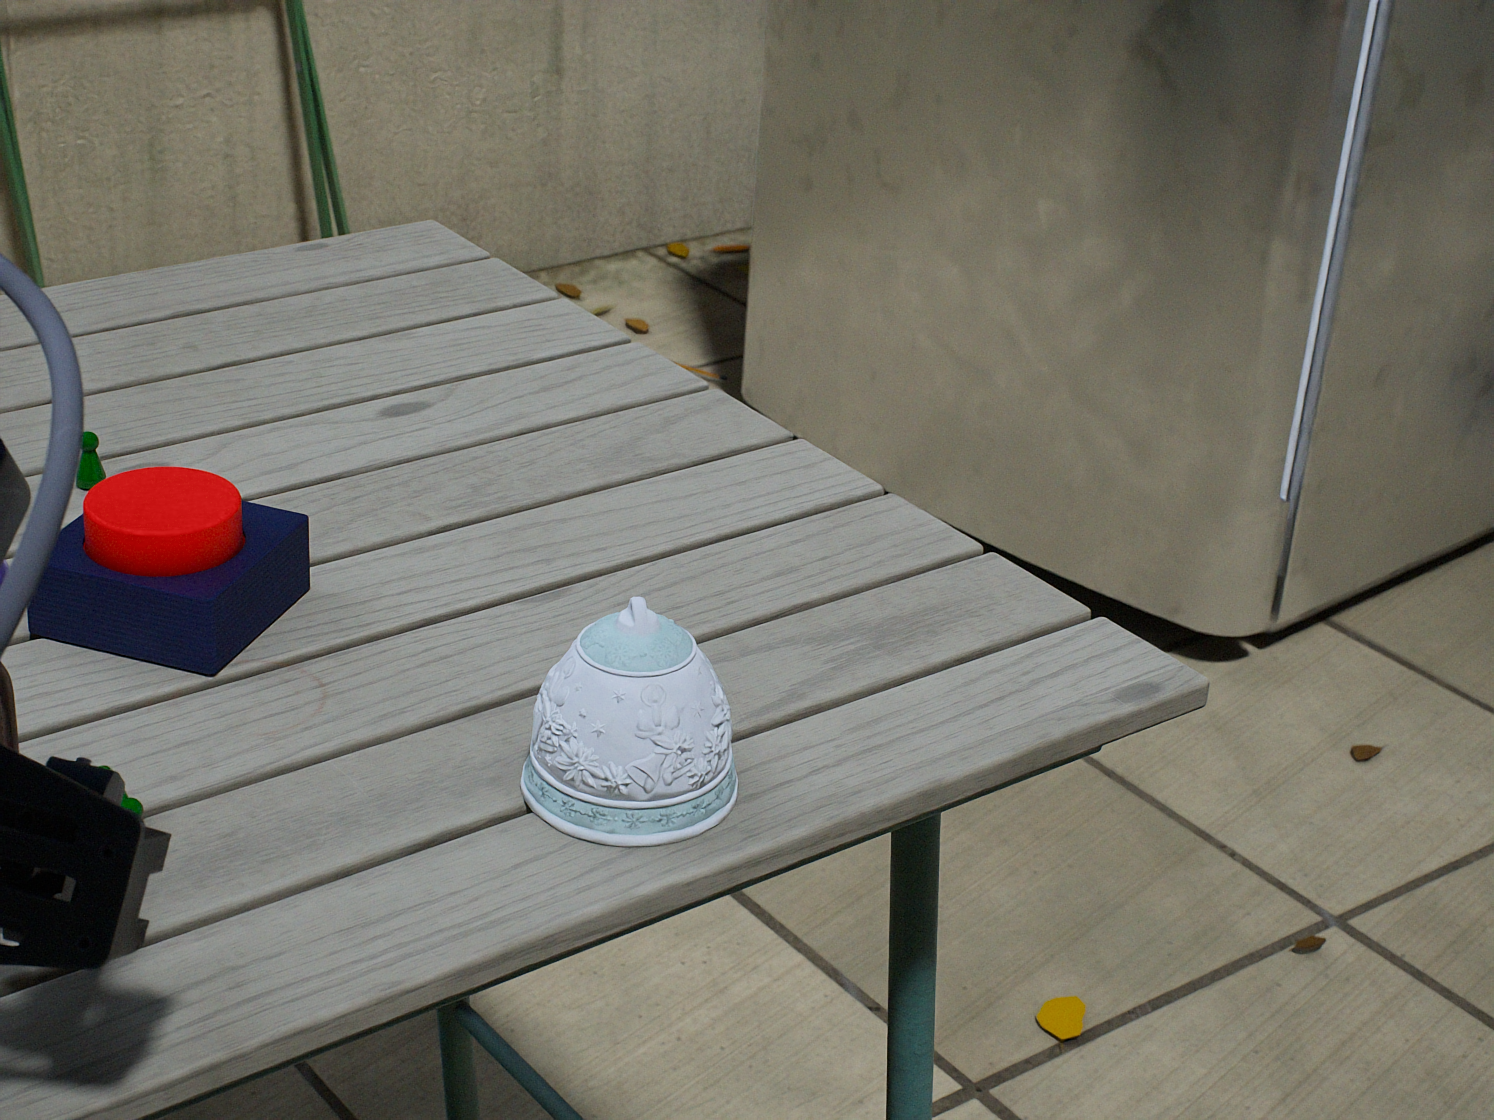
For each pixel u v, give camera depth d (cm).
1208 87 226.5
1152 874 216.0
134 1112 73.9
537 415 117.5
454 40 312.3
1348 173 228.9
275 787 88.0
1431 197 237.4
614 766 85.0
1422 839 223.6
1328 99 221.4
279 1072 185.6
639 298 328.6
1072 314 244.2
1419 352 247.1
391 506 108.1
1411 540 261.0
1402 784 231.7
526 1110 183.4
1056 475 251.7
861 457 272.7
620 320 321.3
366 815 86.8
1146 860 217.9
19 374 117.9
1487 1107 191.2
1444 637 257.9
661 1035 192.2
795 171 271.0
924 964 108.0
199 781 88.0
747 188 351.4
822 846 88.4
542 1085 147.2
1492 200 245.3
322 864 84.0
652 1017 194.1
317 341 123.8
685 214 346.4
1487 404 260.7
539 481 111.2
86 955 66.6
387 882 83.3
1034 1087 189.6
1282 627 256.3
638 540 106.7
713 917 206.4
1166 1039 195.8
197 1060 74.8
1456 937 210.7
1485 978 205.8
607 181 335.8
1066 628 102.2
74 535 96.7
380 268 133.1
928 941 107.5
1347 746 237.2
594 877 84.3
